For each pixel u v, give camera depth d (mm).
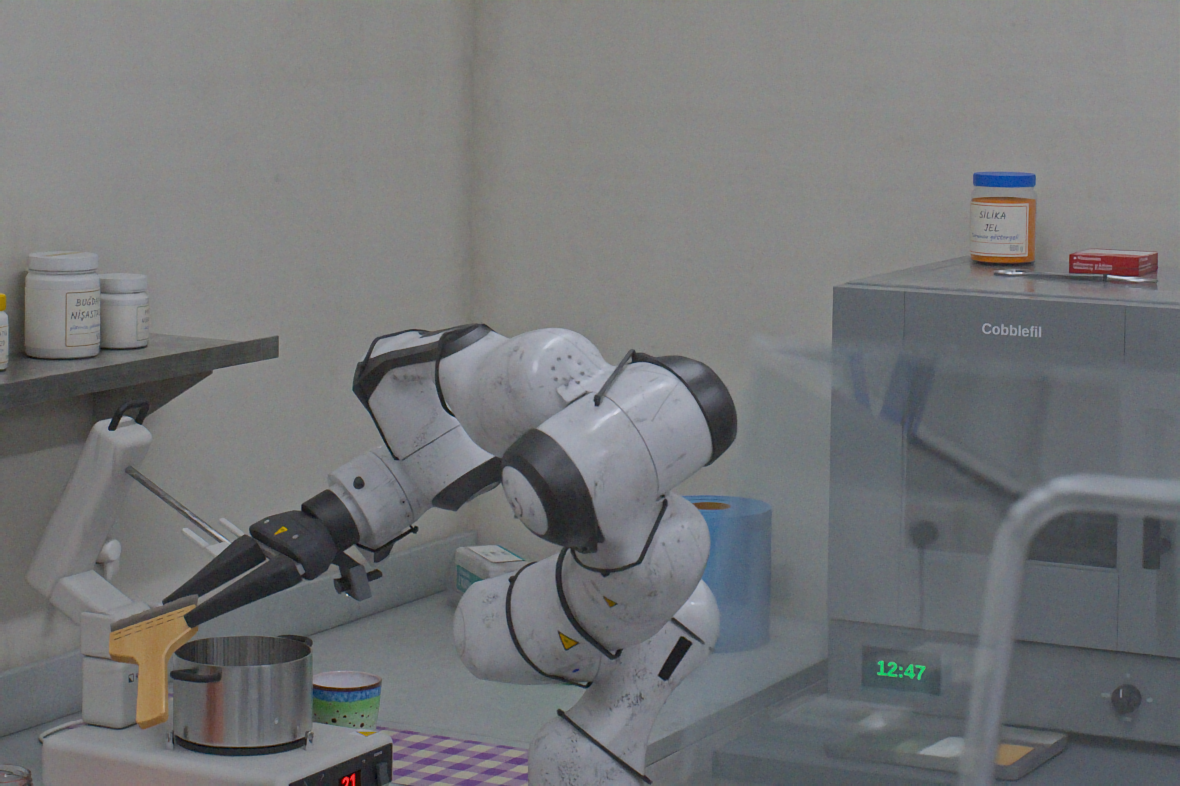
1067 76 4278
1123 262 4019
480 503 4712
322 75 4334
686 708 3906
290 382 4273
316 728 3483
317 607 4308
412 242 4561
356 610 4401
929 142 4373
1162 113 4215
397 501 2971
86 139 3848
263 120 4203
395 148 4514
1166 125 4213
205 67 4078
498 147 4695
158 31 3982
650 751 3728
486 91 4704
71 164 3822
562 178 4644
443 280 4644
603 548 2606
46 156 3776
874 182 4411
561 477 2528
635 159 4587
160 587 4002
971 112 4343
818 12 4450
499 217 4694
